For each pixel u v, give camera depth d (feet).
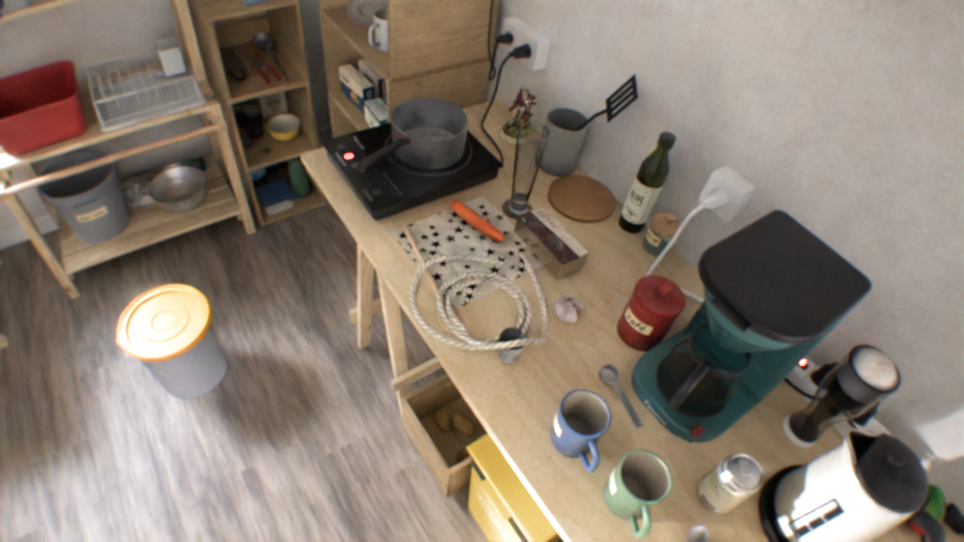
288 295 6.542
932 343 2.690
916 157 2.456
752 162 3.283
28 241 6.635
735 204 3.349
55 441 4.968
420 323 3.286
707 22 3.169
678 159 3.768
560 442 2.759
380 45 4.802
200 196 6.541
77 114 4.932
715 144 3.464
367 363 6.028
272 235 7.179
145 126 5.347
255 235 7.146
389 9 4.087
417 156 3.931
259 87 6.017
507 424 2.922
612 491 2.560
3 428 4.952
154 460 5.010
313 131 6.713
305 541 4.712
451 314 3.283
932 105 2.305
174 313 5.093
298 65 6.219
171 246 6.860
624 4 3.639
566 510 2.641
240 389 5.642
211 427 5.320
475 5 4.510
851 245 2.922
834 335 3.213
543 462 2.798
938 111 2.291
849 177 2.795
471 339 3.126
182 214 6.645
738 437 3.003
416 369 5.139
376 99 5.649
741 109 3.208
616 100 3.887
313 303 6.502
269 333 6.151
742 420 3.081
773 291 2.314
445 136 4.314
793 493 2.524
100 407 5.286
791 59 2.823
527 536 3.708
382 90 5.812
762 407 3.153
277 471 5.110
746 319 2.216
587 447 2.705
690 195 3.798
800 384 3.211
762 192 3.301
